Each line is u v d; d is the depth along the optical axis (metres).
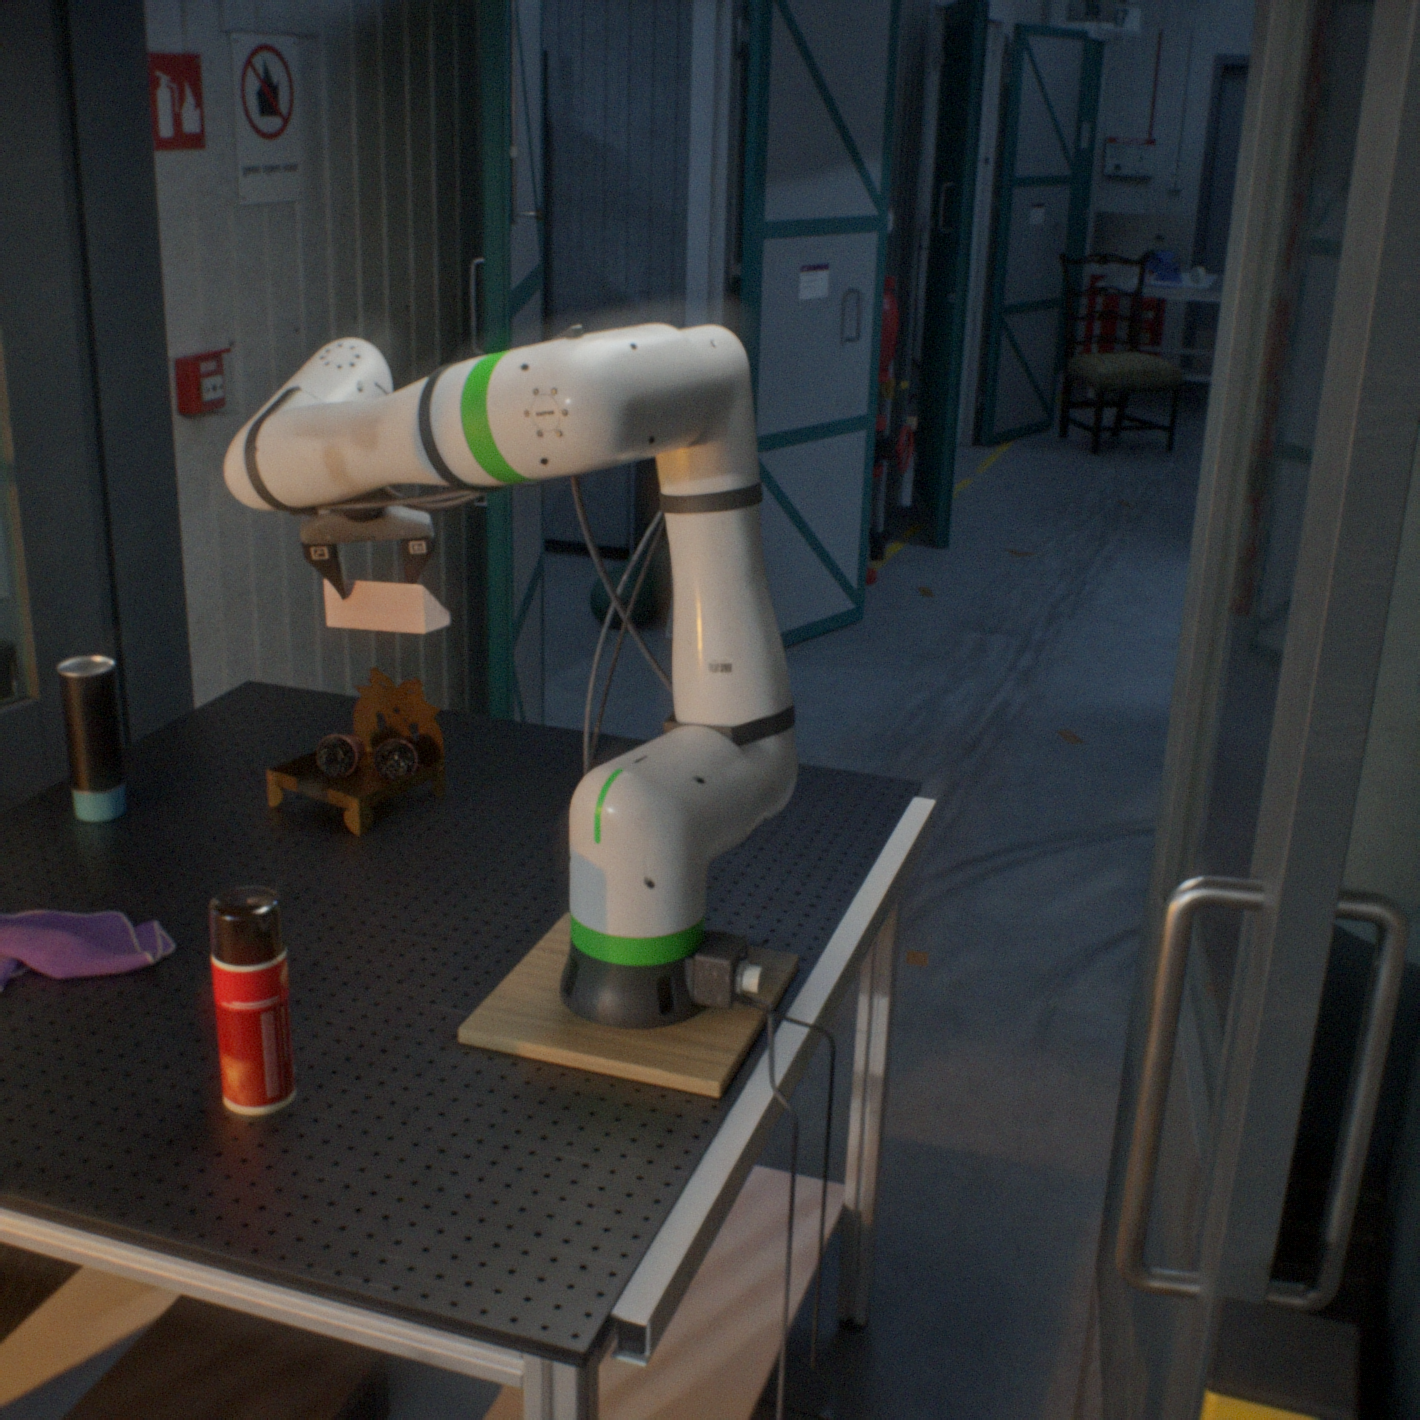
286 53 2.945
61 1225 1.402
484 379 1.569
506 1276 1.336
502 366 1.563
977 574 6.761
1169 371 9.087
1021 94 8.643
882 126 5.481
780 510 5.563
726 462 1.687
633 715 5.133
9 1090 1.555
